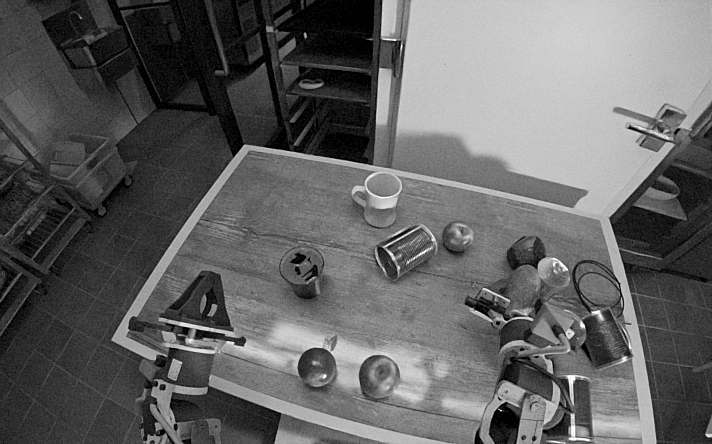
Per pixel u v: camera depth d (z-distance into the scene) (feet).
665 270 5.179
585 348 1.896
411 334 1.981
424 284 2.212
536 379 0.906
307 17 3.948
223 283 2.168
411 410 1.687
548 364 1.035
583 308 2.087
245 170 2.918
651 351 4.178
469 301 1.305
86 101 6.063
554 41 1.989
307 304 2.095
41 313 4.284
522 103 2.479
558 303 2.117
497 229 2.540
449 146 3.076
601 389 1.714
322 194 2.735
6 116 4.323
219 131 7.522
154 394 0.933
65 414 3.371
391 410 1.687
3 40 3.815
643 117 2.178
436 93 2.645
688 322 4.459
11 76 4.197
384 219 2.426
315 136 6.053
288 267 1.953
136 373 3.889
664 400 3.672
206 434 0.945
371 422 1.643
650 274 5.123
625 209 3.813
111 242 5.311
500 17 1.981
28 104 4.707
